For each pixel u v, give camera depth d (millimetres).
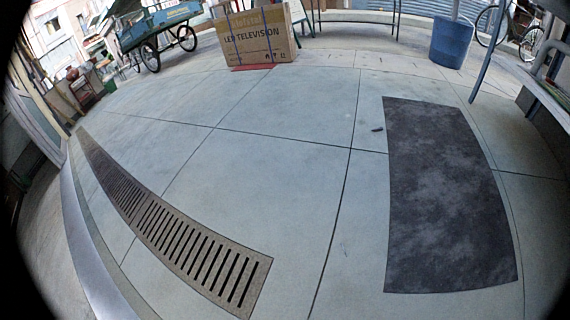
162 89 1256
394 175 437
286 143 577
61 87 1302
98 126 1081
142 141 715
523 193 281
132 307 202
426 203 362
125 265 284
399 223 344
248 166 525
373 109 657
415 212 354
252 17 931
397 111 629
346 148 532
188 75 1360
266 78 978
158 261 312
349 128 594
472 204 323
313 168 494
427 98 682
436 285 225
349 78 865
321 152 532
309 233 365
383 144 524
